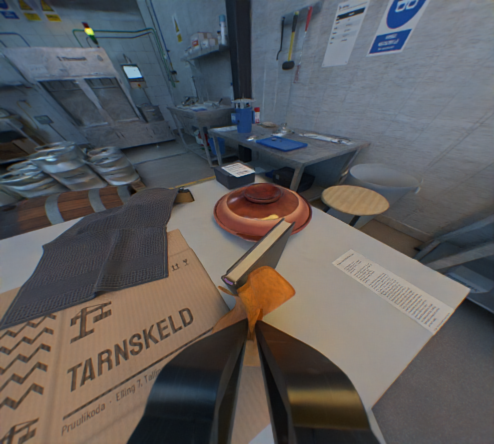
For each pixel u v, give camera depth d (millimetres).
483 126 774
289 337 74
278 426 55
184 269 329
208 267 336
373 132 1128
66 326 261
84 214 736
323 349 226
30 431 181
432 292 275
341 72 1084
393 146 1083
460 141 854
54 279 326
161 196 468
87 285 311
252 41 1463
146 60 3228
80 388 205
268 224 320
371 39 902
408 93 904
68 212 720
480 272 872
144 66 3276
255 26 1367
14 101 2851
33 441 176
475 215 959
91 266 345
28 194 1661
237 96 1795
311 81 1260
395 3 776
